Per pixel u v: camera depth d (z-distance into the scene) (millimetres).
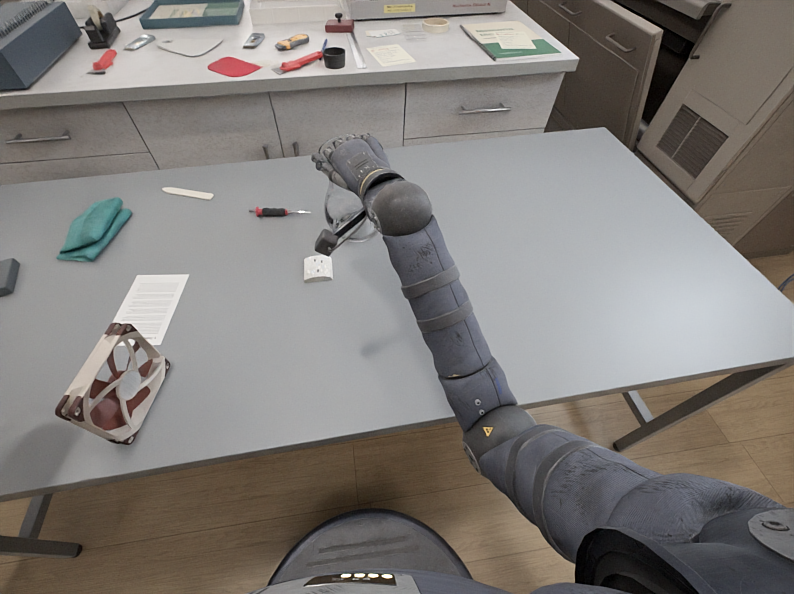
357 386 622
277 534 1101
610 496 235
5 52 897
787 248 1581
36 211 908
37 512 954
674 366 643
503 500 1155
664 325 695
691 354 657
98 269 788
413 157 1050
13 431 577
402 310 719
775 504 189
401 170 1010
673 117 1319
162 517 1129
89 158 1131
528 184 969
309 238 845
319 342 675
